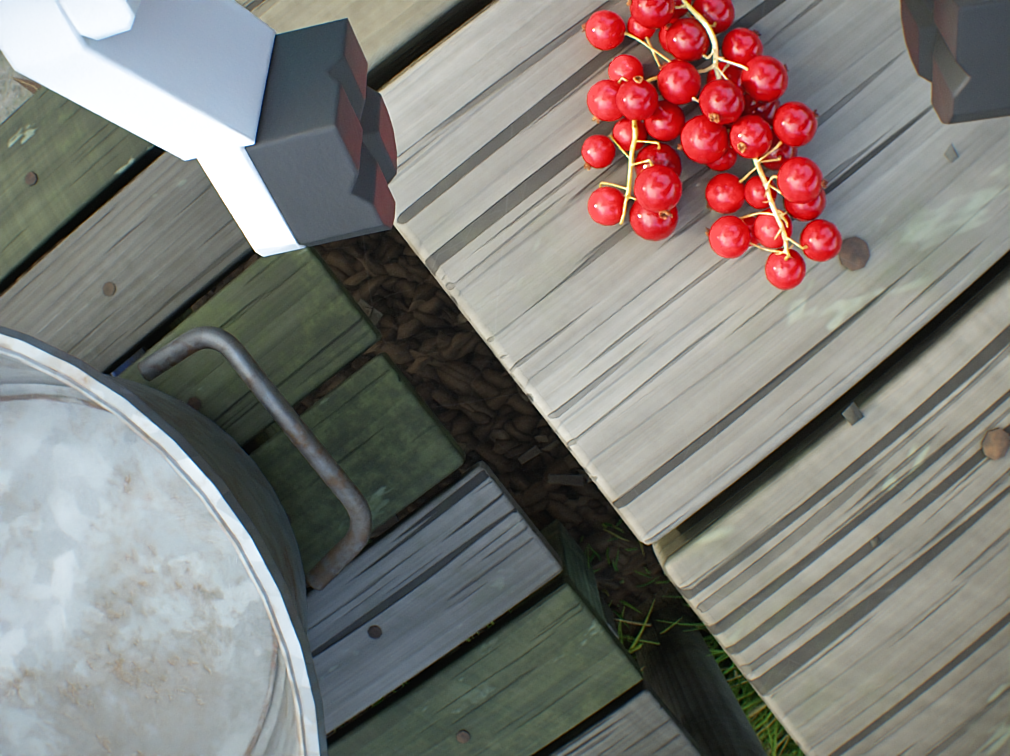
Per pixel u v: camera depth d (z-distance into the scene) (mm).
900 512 250
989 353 247
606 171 252
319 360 603
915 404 249
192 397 609
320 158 103
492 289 255
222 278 618
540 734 602
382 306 1100
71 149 609
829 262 249
